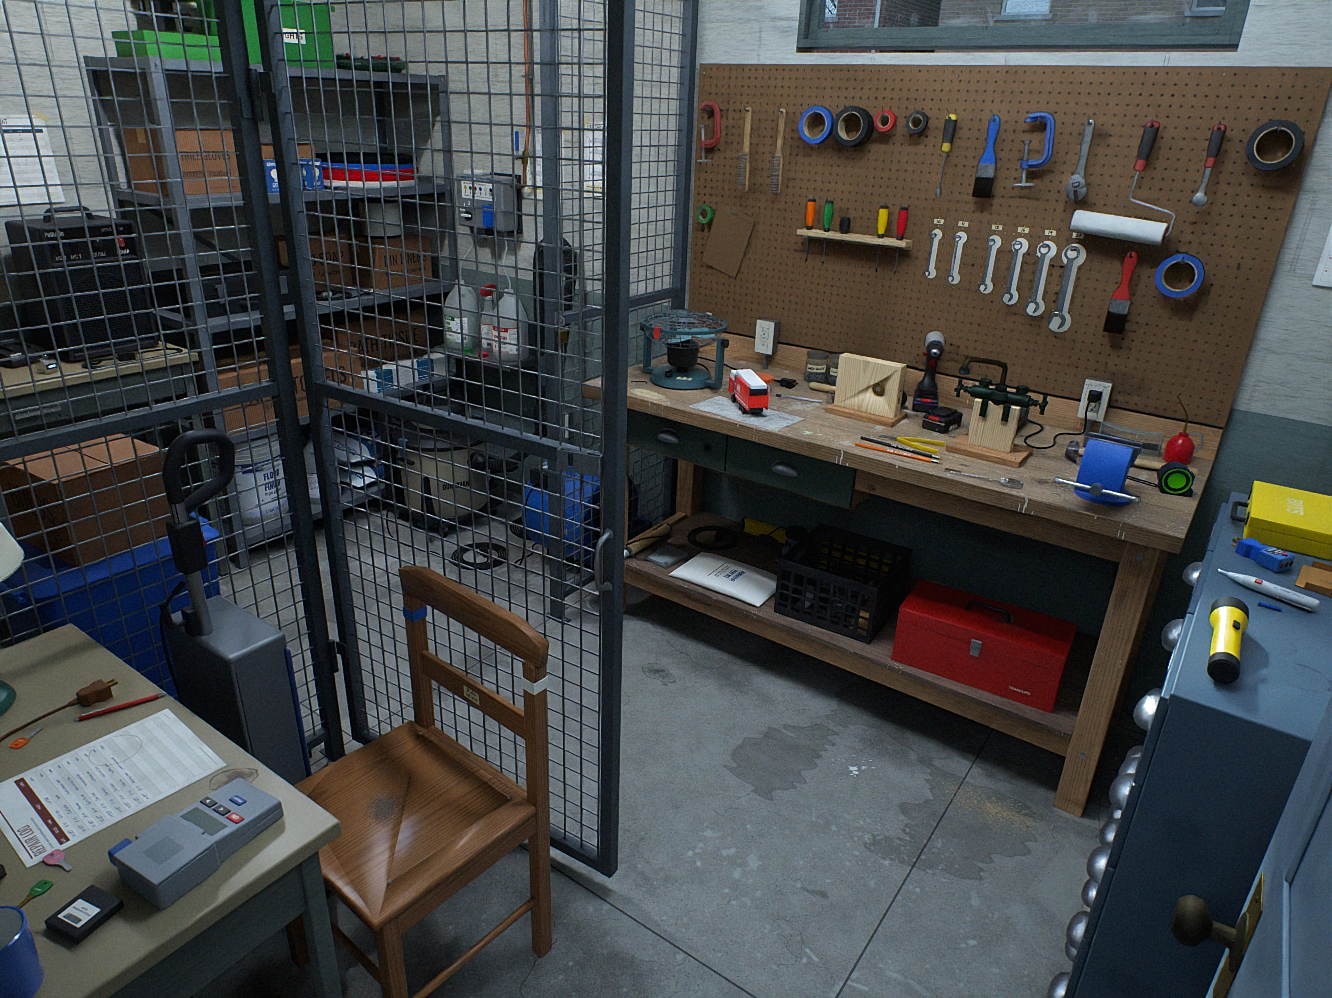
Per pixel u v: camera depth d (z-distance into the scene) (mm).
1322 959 649
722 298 3245
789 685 2934
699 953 1990
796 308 3080
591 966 1950
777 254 3058
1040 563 2876
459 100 3727
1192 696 1187
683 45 3004
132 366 2949
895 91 2662
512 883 2150
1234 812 1192
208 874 1208
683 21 2976
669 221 3303
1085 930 1409
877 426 2638
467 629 3176
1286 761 1134
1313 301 2248
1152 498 2202
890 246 2805
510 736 2648
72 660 1655
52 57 2941
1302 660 1278
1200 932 934
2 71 2843
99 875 1206
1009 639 2442
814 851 2277
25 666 1633
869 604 2898
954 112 2584
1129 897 1321
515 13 3420
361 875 1605
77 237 2870
